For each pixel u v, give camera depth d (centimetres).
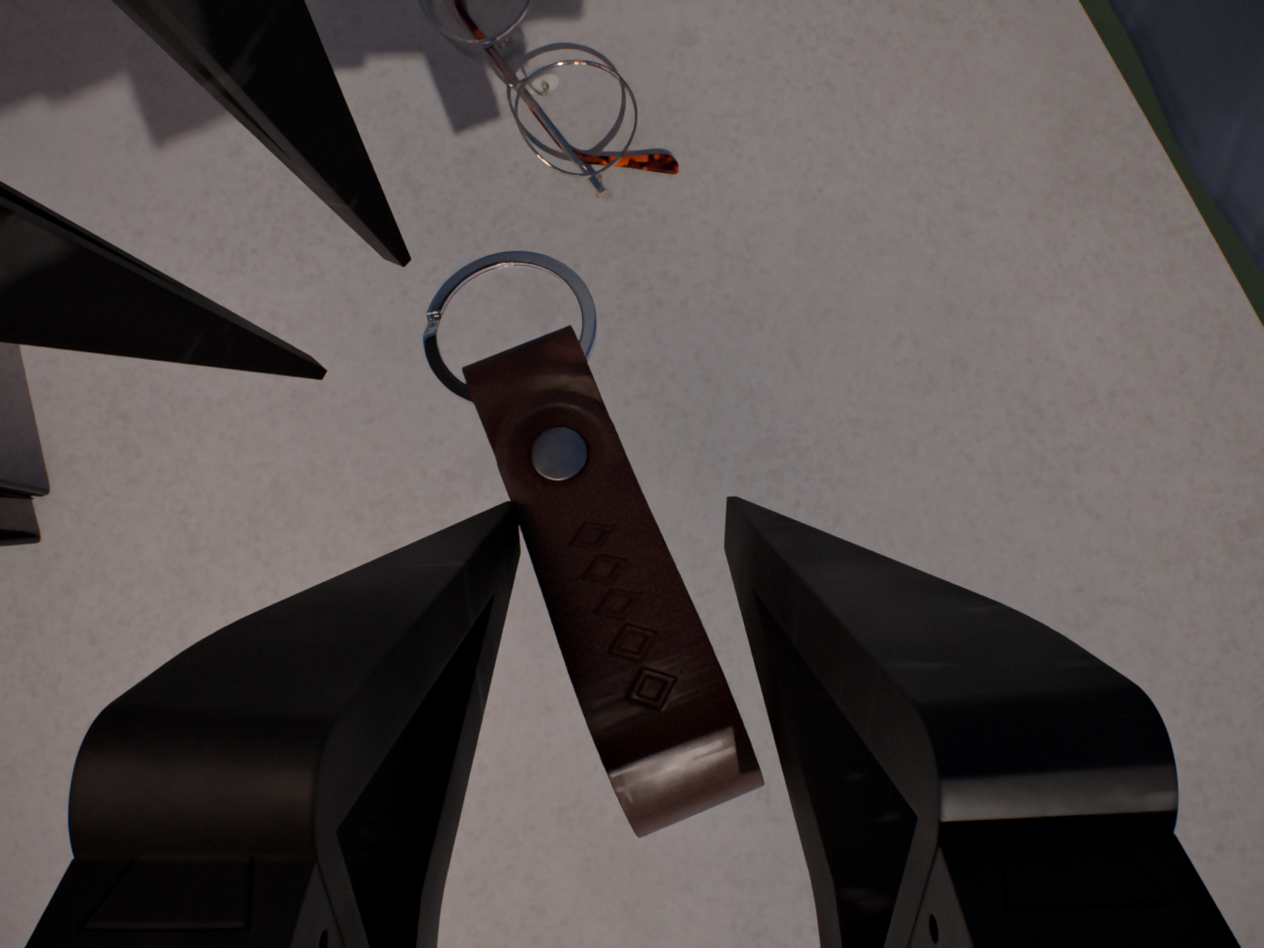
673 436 34.1
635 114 34.7
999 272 35.3
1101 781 7.1
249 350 11.1
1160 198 35.8
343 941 7.7
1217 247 35.5
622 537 13.9
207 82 11.1
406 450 33.9
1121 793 7.1
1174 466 34.1
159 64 36.3
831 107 36.3
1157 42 35.5
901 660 8.2
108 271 9.6
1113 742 7.1
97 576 33.1
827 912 10.4
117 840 7.0
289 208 35.4
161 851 7.0
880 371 34.6
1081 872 6.9
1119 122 36.3
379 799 10.8
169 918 6.6
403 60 36.4
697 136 36.0
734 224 35.5
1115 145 36.1
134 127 35.9
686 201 35.6
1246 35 31.2
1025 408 34.4
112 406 34.1
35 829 31.7
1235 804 32.2
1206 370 34.7
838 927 10.0
